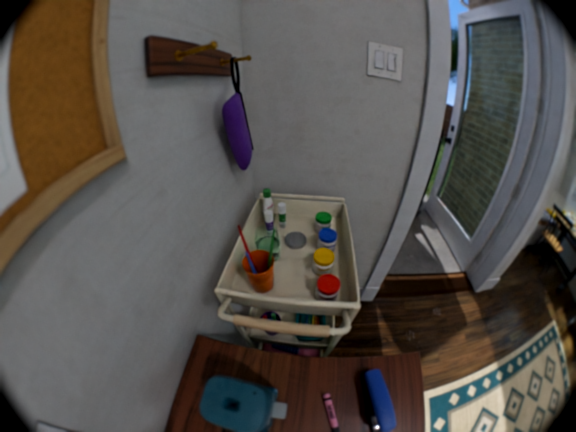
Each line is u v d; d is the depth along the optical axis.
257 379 0.306
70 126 0.095
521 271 1.054
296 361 0.341
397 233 0.832
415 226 1.829
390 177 0.698
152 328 0.244
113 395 0.114
